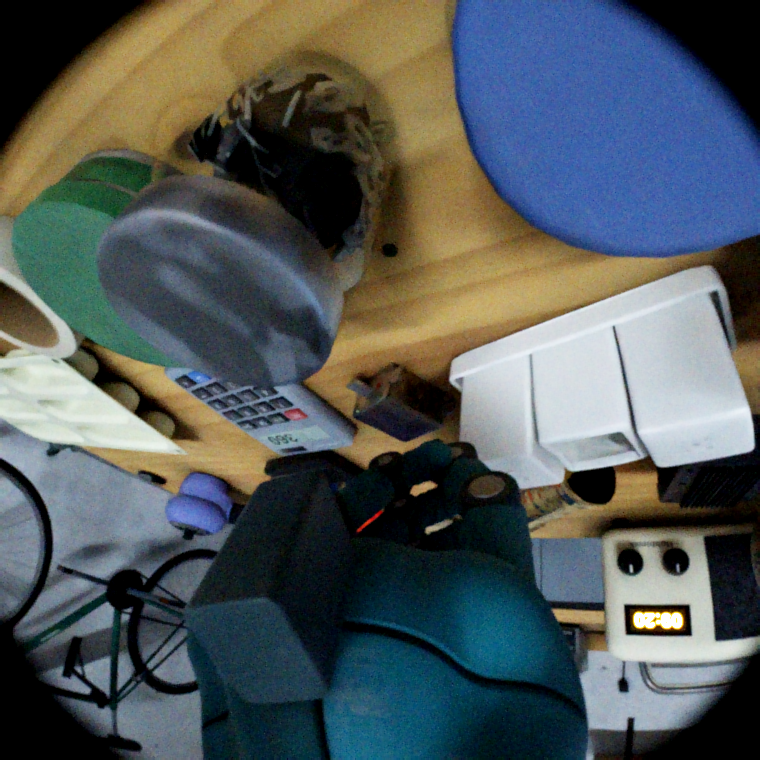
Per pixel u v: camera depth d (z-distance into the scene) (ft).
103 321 0.672
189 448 1.629
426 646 0.213
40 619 4.735
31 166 0.578
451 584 0.257
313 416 1.057
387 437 1.219
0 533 4.531
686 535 1.309
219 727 0.252
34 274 0.588
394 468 0.547
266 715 0.184
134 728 5.467
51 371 1.200
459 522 0.634
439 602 0.241
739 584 1.133
